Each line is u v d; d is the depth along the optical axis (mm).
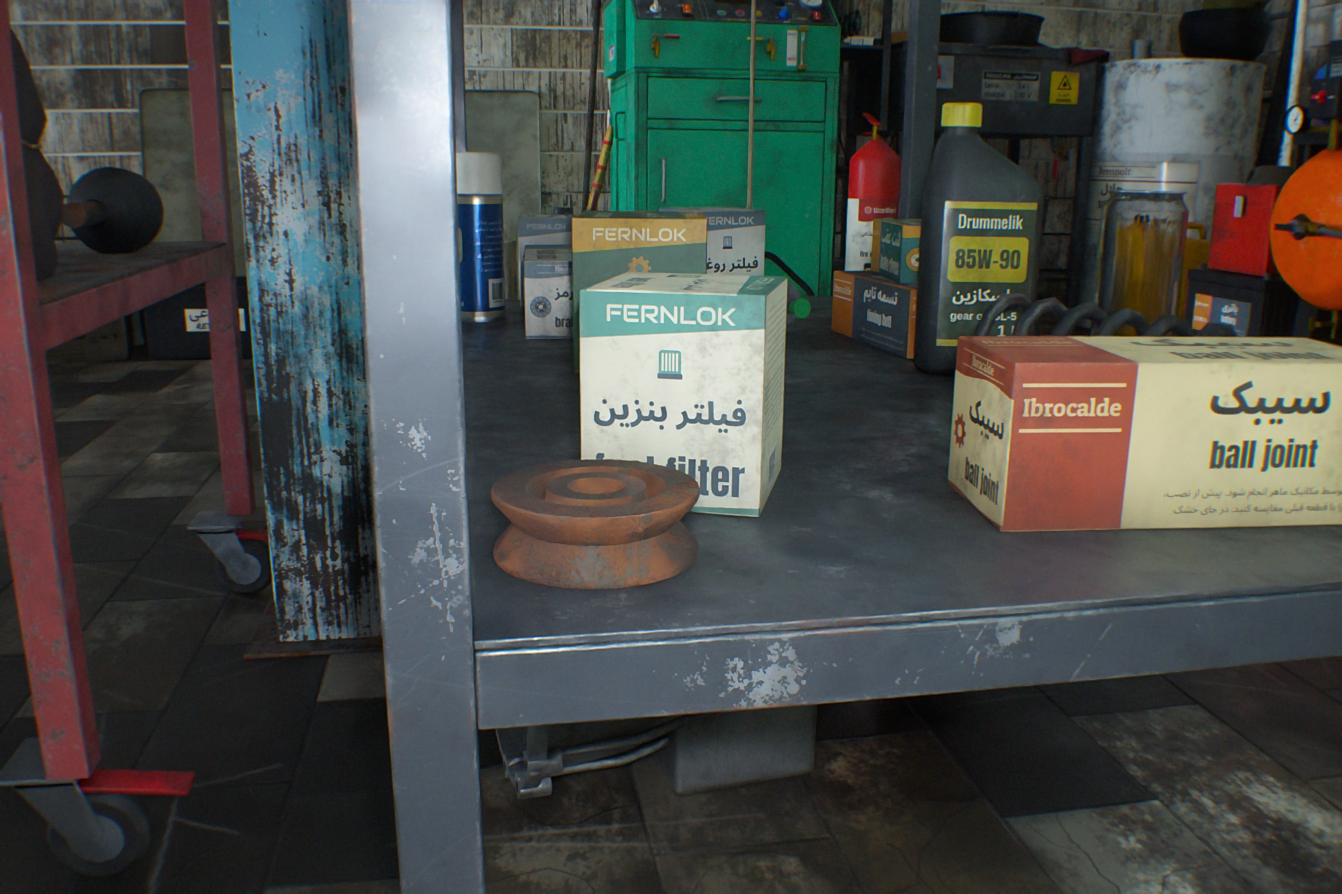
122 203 1031
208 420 2265
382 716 1048
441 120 381
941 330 995
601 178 3519
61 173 3607
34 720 1023
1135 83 3432
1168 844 850
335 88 1070
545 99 3826
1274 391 561
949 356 1001
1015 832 868
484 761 971
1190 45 3408
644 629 447
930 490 644
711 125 3213
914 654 468
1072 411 556
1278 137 4060
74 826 771
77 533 1557
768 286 599
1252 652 500
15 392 676
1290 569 517
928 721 1048
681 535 523
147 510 1666
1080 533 569
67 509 1666
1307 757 976
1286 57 3728
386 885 797
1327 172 2401
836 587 493
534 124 3828
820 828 875
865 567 518
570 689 444
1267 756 979
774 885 803
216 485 1802
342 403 1147
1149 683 1125
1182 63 3342
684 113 3189
